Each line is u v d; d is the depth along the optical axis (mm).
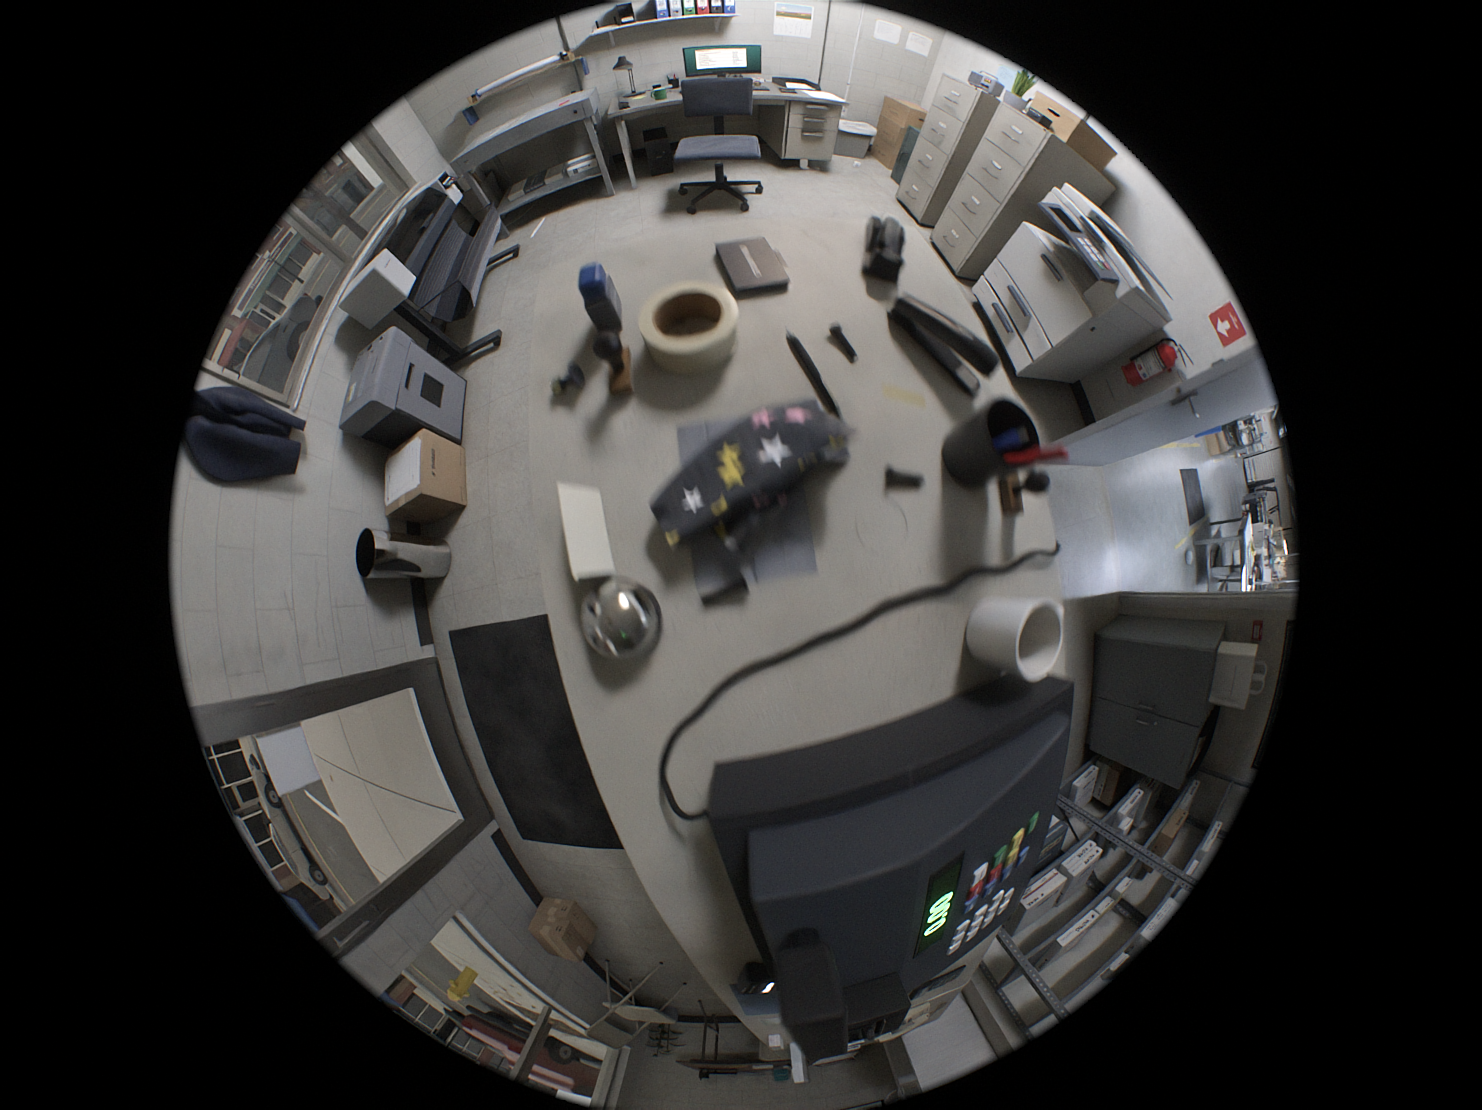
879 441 361
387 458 1093
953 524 355
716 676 349
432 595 1313
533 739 1268
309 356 450
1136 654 889
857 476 359
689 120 1130
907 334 369
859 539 355
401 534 1023
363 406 716
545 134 910
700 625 352
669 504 325
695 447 361
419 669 1157
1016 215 727
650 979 1151
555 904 1150
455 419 1272
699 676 350
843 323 370
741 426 327
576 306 376
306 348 427
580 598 355
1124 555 1280
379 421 852
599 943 1183
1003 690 301
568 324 375
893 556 354
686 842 338
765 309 371
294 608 503
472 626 1297
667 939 1192
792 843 209
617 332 372
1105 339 740
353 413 707
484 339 1296
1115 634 1092
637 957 1175
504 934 754
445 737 1178
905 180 1196
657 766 344
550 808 1247
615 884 1224
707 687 349
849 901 152
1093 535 1291
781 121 987
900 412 362
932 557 353
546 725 1272
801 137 1098
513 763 1261
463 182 887
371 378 719
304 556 583
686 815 289
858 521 356
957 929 158
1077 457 1146
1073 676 1251
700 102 717
